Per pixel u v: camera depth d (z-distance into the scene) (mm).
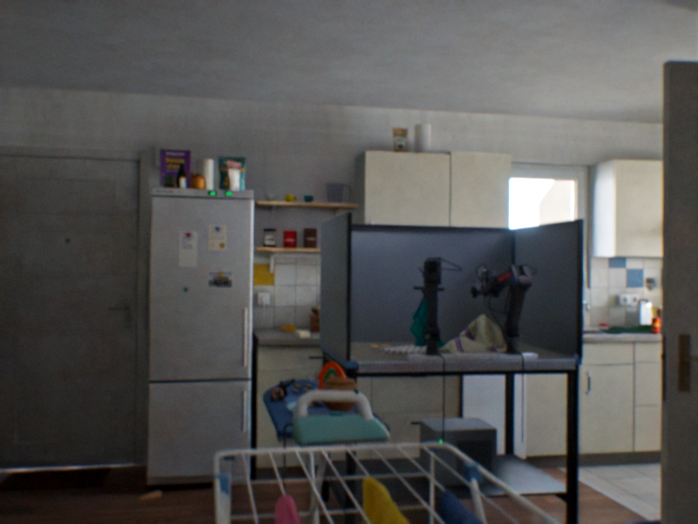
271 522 3751
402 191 4863
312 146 5079
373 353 3643
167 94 4847
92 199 4784
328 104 5088
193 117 4917
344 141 5125
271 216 4997
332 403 2305
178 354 4228
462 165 4950
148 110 4859
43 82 4566
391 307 4227
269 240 4853
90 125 4783
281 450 1606
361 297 4196
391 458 4157
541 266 3992
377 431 2021
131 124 4836
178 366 4227
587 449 4841
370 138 5163
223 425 4275
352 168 5135
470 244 4320
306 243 4916
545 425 4783
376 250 4215
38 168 4719
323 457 2222
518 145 5390
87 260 4773
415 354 3447
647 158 5603
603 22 3354
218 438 4269
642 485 4477
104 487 4314
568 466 3552
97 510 3906
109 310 4745
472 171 4964
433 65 4089
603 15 3262
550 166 5468
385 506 1255
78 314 4759
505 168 5012
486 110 5222
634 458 4971
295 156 5054
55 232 4735
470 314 4315
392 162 4851
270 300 5000
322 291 4060
